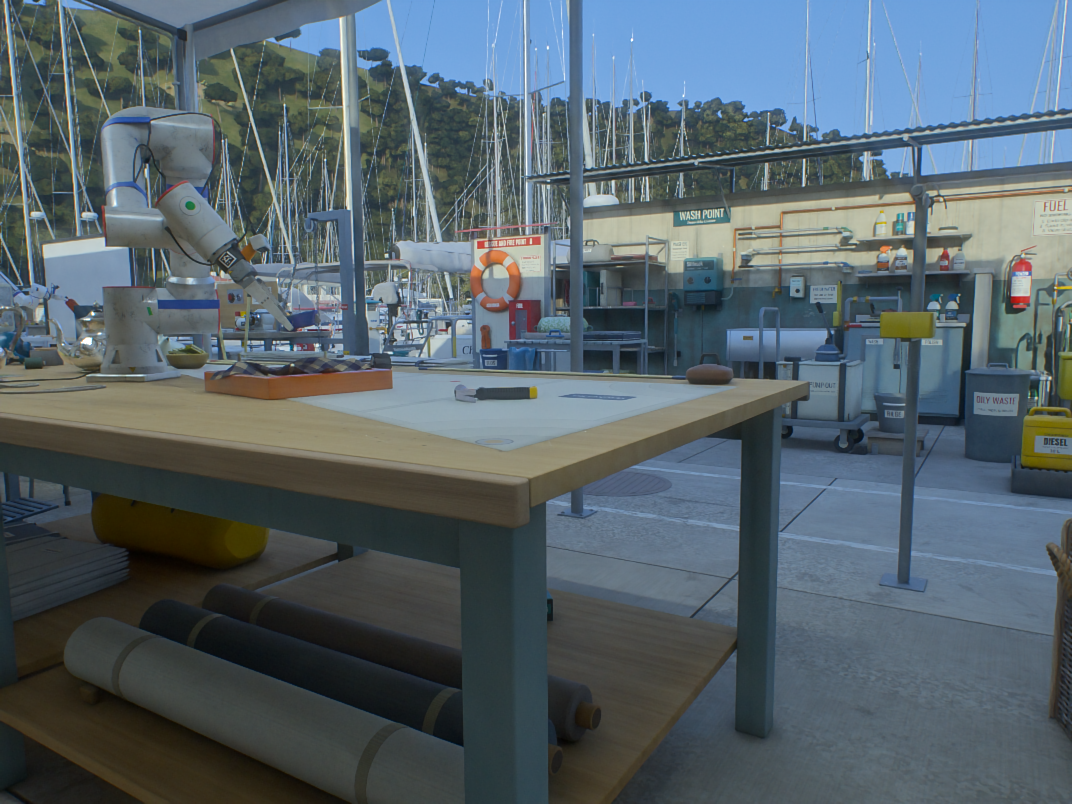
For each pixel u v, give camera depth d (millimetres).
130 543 2361
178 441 958
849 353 6671
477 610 804
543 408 1228
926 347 6347
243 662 1474
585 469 801
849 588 2632
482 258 9188
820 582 2693
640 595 2585
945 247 6721
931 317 2293
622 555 3016
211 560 2188
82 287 8094
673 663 1608
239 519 1044
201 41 4836
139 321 1845
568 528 3406
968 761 1613
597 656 1644
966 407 4955
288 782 1208
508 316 9192
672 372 8202
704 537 3249
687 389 1517
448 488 731
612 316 8512
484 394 1348
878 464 4777
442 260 15351
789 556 2985
